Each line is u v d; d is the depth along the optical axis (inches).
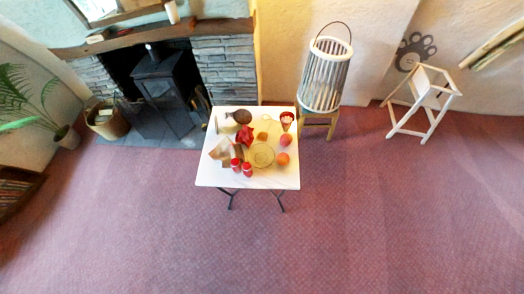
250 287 51.11
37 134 71.45
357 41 58.99
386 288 47.74
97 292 48.06
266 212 63.20
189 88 83.00
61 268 51.74
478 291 45.09
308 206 63.65
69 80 79.67
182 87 76.41
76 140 79.13
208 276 52.88
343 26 55.14
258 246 57.54
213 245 57.96
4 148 63.34
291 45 64.00
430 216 58.02
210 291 50.46
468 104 79.04
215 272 53.55
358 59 65.20
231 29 50.88
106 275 50.97
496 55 53.73
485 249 50.40
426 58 63.04
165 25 45.02
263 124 46.05
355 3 47.78
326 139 77.39
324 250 55.89
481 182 62.76
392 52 59.82
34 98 69.62
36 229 59.13
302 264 54.10
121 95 77.95
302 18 54.85
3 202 60.59
